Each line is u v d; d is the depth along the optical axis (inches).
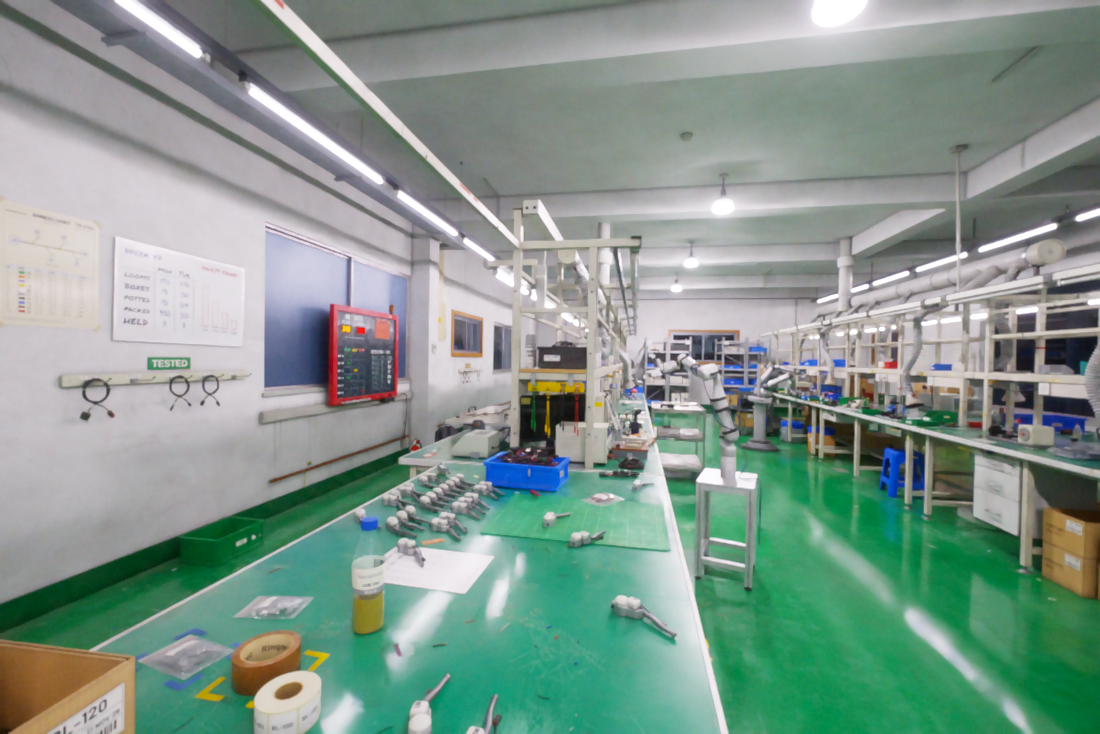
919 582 114.52
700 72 112.67
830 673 80.29
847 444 275.45
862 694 75.32
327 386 181.13
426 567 48.61
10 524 88.90
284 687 28.63
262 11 30.78
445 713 28.85
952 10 94.19
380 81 118.78
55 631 88.32
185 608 40.15
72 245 97.67
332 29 116.86
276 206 152.63
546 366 98.80
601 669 33.21
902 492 195.08
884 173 198.86
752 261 322.99
